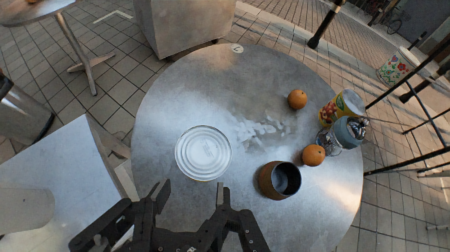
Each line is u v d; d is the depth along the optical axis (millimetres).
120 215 84
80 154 266
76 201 203
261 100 380
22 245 107
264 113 356
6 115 423
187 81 375
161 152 257
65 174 227
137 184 209
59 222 164
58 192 198
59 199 191
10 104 446
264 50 517
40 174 203
